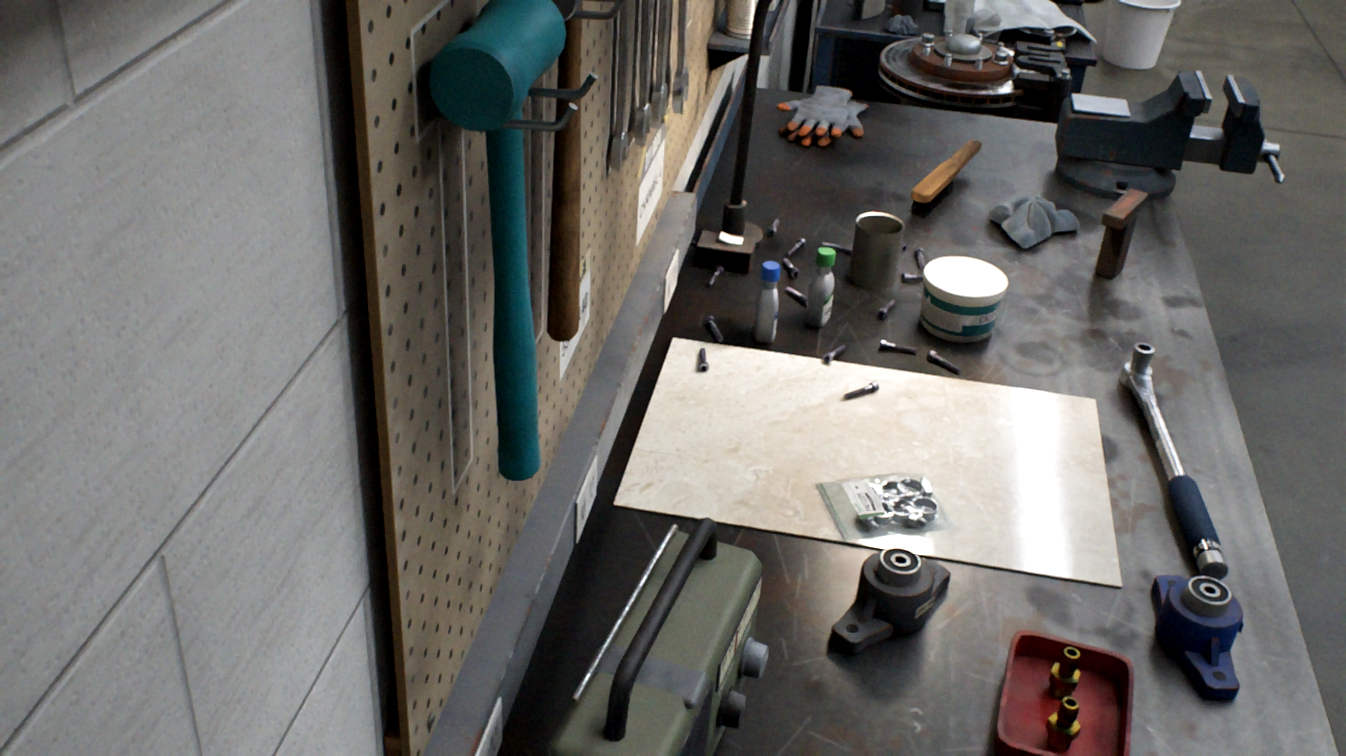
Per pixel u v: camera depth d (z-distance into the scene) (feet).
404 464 2.748
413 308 2.659
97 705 1.805
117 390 1.738
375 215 2.376
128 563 1.831
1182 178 14.895
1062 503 4.942
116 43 1.619
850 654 4.239
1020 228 6.713
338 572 2.650
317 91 2.215
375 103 2.298
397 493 2.731
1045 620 4.423
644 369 5.550
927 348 5.821
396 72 2.375
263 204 2.079
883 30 10.364
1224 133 7.266
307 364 2.342
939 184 6.916
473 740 3.334
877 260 6.150
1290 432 10.786
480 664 3.549
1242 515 4.959
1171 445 5.159
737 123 7.799
